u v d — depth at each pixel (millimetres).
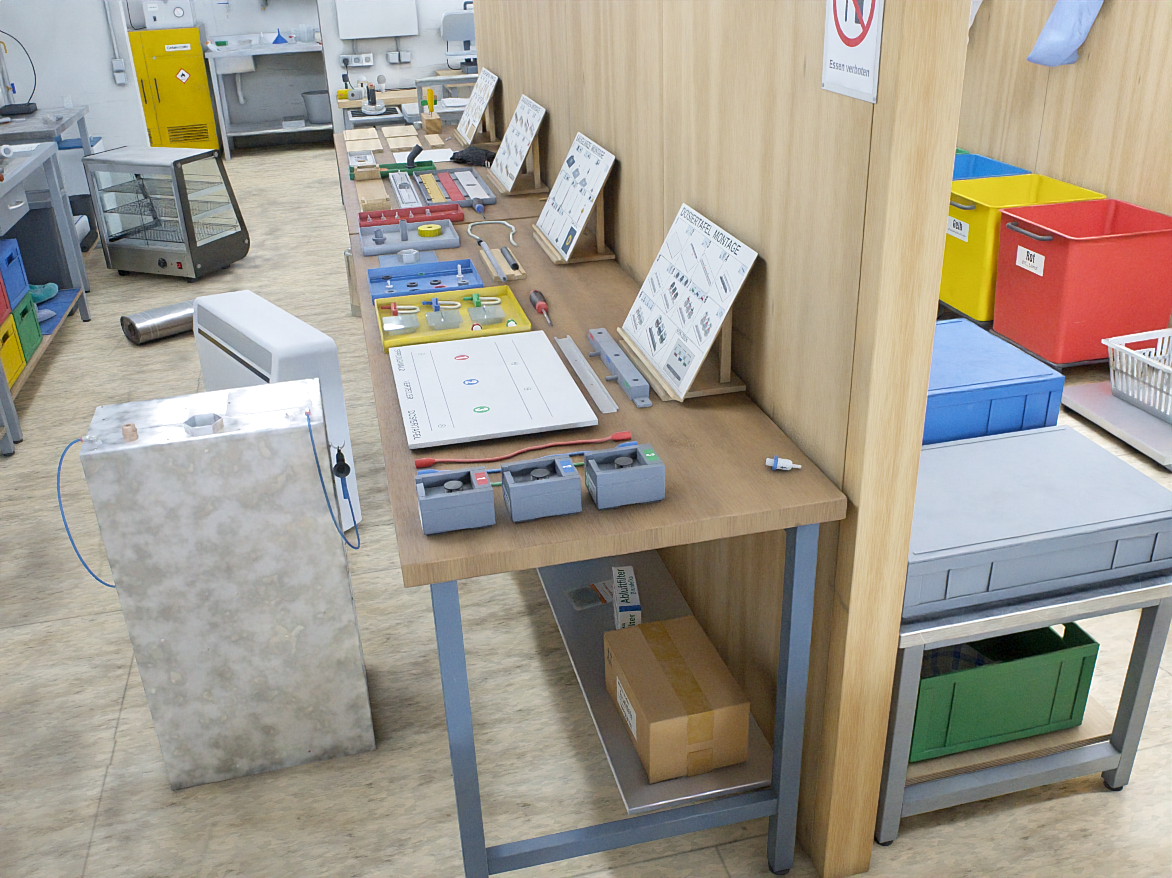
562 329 2408
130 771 2371
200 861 2130
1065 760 2147
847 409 1654
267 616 2193
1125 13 4134
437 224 3270
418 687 2610
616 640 2150
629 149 2665
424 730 2466
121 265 5974
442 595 1597
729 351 2037
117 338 5048
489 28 4549
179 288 5756
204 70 8921
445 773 2336
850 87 1497
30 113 5931
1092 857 2056
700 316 2009
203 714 2252
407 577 1534
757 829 2158
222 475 2038
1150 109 4080
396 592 2994
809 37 1605
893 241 1476
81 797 2302
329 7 6715
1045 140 4720
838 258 1614
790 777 1940
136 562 2066
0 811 2269
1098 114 4366
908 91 1387
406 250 2949
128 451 1968
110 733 2490
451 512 1583
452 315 2463
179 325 4990
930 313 1540
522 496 1600
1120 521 1898
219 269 6066
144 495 2013
